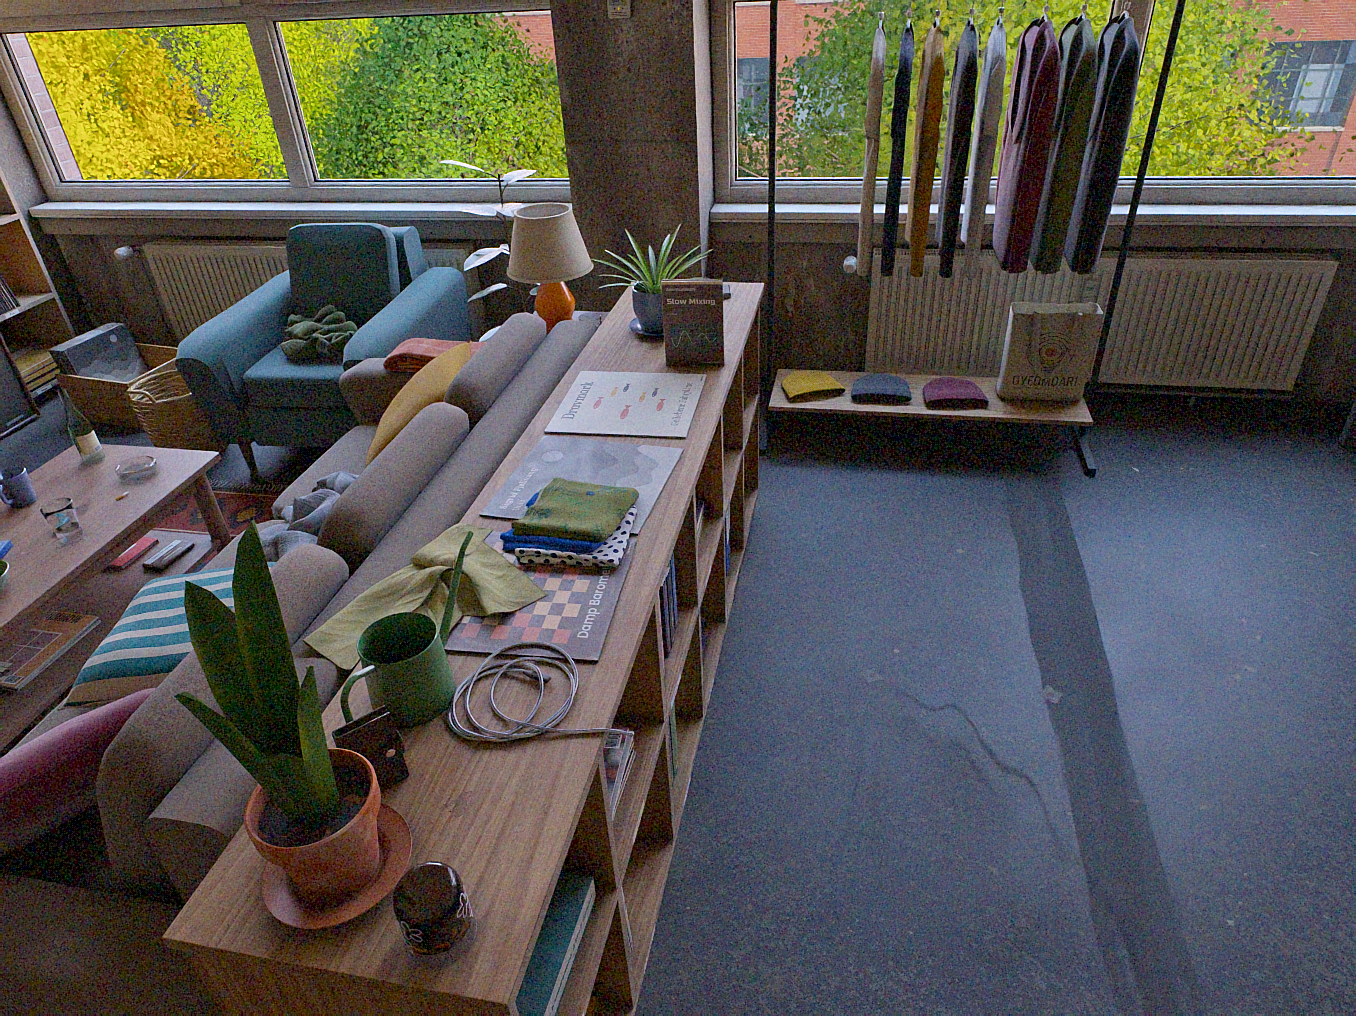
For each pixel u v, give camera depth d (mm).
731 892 1862
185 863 1203
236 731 866
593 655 1333
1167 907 1786
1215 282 3235
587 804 1301
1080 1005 1636
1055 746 2141
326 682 1357
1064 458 3250
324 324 3374
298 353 3226
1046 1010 1631
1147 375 3464
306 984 1007
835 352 3814
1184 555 2736
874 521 2974
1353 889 1798
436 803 1125
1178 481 3083
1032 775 2073
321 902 1010
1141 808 1983
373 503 1693
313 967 953
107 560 2401
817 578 2733
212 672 891
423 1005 975
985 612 2562
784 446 3429
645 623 1412
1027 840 1930
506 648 1352
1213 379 3421
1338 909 1764
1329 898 1784
